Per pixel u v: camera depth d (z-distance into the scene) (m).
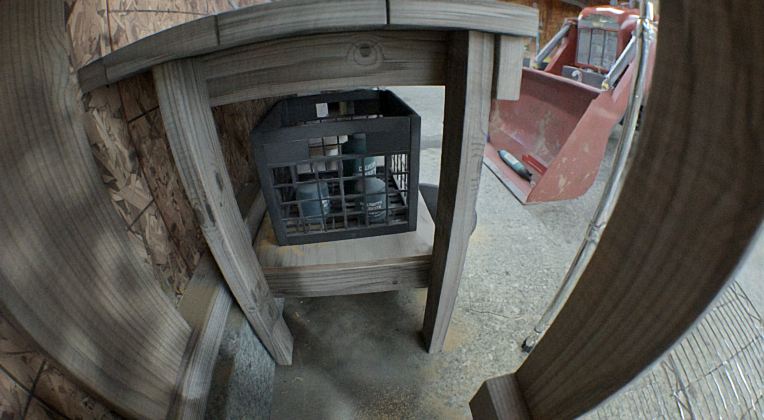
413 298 0.861
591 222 0.418
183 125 0.309
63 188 0.172
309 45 0.360
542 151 1.705
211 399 0.364
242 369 0.463
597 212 0.402
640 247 0.116
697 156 0.075
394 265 0.608
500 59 0.307
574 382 0.161
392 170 0.890
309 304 0.842
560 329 0.189
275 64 0.367
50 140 0.149
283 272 0.587
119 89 0.306
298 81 0.386
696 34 0.057
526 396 0.228
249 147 0.962
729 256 0.057
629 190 0.124
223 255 0.431
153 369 0.272
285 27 0.247
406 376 0.635
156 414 0.237
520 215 1.225
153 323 0.305
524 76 1.794
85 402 0.149
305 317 0.798
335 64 0.380
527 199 1.276
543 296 0.823
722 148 0.060
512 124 2.082
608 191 0.375
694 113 0.073
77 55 0.196
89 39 0.210
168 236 0.456
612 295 0.137
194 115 0.331
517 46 0.299
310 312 0.815
